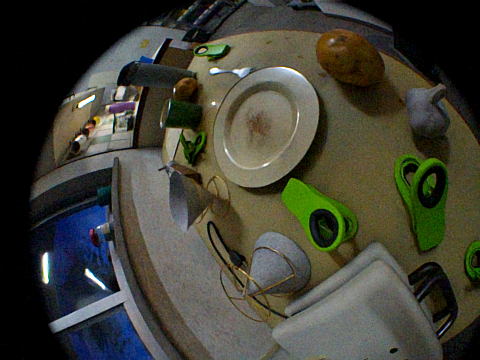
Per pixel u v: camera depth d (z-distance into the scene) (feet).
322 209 0.436
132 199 1.127
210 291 1.081
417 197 0.227
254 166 0.666
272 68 0.399
